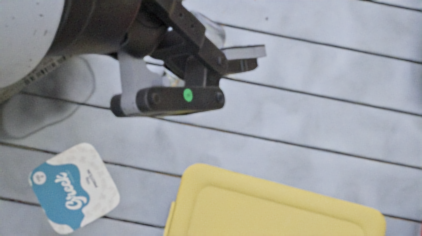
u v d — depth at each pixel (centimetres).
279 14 98.3
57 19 42.0
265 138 97.2
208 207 90.2
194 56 53.2
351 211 90.6
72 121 96.3
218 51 54.1
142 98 49.6
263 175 96.6
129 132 96.4
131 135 96.4
